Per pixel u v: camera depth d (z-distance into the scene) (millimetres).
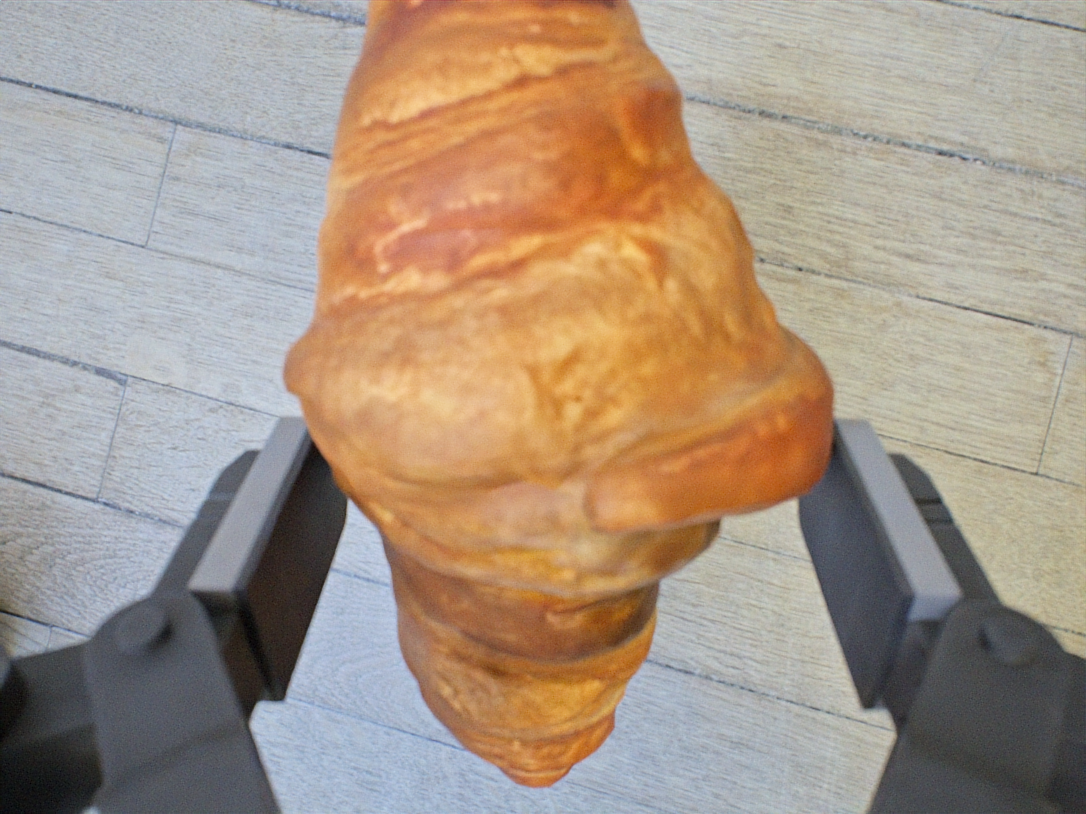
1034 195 238
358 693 254
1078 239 237
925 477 110
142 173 263
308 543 111
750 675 244
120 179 264
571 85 87
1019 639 79
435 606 112
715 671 245
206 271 261
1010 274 239
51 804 84
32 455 265
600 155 88
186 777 65
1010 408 238
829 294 243
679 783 245
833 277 243
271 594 97
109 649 81
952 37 241
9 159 267
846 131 243
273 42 260
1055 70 238
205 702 76
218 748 67
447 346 85
